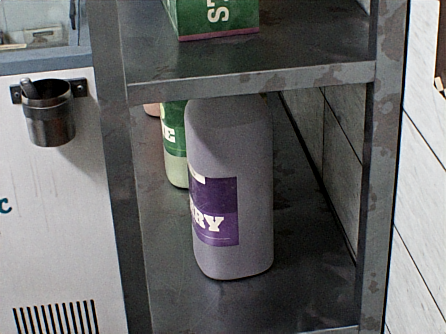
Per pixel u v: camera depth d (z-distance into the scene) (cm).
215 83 84.8
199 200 107.6
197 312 108.1
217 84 84.9
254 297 110.2
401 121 90.5
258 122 102.4
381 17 83.3
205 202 106.9
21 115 185.5
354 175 112.8
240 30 92.5
